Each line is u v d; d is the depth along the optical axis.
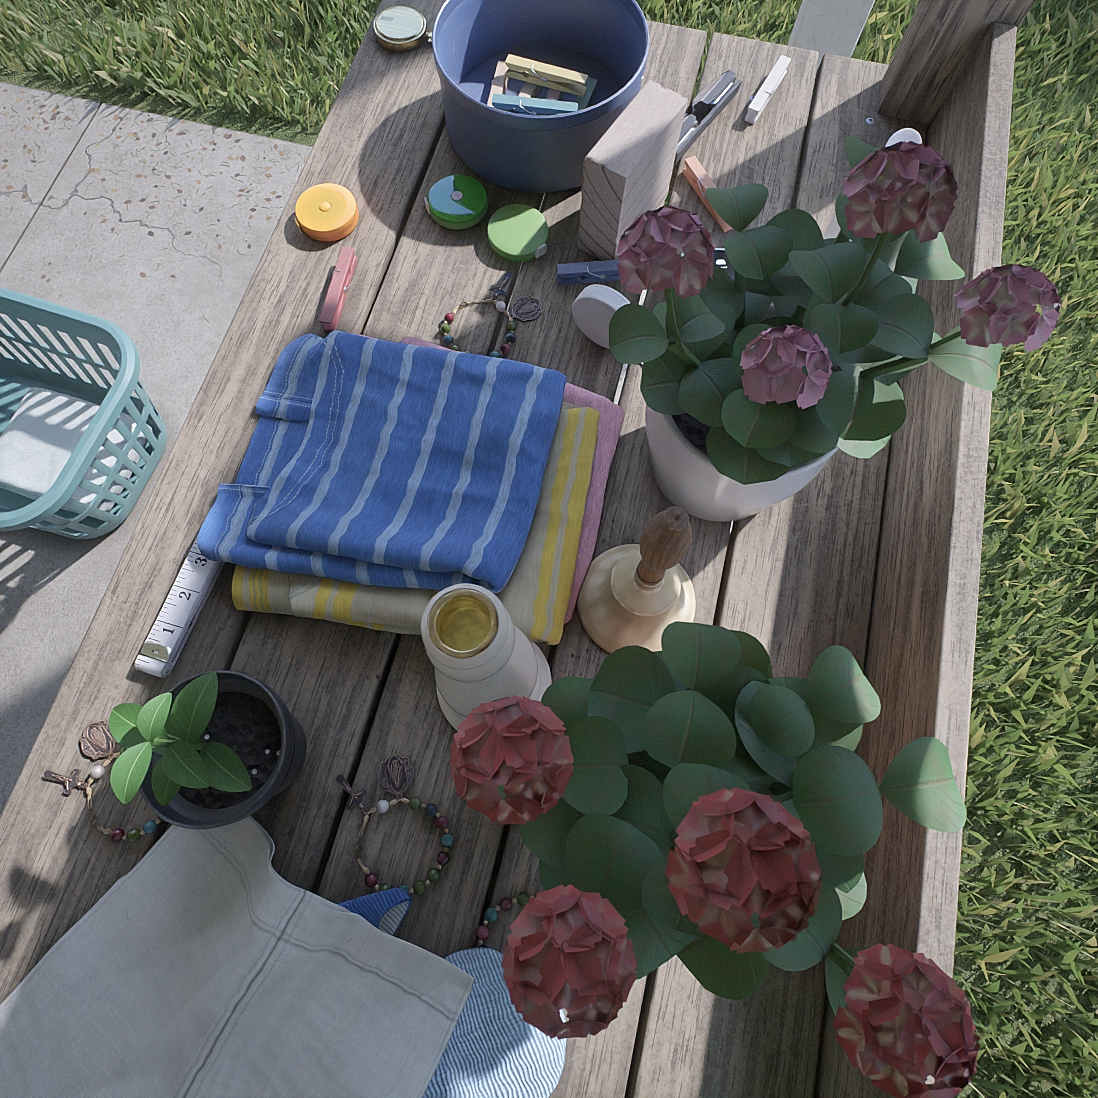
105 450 1.381
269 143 1.712
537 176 0.575
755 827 0.184
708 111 0.618
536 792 0.218
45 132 1.721
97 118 1.735
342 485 0.491
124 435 1.293
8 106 1.746
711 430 0.389
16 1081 0.392
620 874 0.251
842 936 0.416
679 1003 0.411
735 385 0.362
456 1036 0.401
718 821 0.186
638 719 0.308
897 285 0.352
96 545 1.391
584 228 0.553
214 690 0.360
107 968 0.411
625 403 0.533
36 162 1.691
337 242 0.579
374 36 0.652
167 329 1.547
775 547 0.498
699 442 0.425
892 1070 0.203
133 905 0.423
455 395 0.496
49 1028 0.400
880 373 0.358
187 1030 0.383
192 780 0.332
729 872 0.175
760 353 0.304
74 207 1.650
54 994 0.405
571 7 0.601
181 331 1.545
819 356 0.302
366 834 0.439
